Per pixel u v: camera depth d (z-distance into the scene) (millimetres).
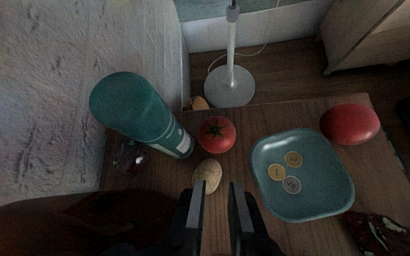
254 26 1169
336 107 237
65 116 245
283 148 259
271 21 1148
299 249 228
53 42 245
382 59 1045
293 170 250
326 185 238
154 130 143
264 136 274
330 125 233
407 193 239
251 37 1249
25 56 212
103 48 338
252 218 80
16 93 199
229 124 240
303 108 282
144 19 553
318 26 1227
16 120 196
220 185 257
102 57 333
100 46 330
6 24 205
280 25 1182
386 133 1053
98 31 332
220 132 235
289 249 228
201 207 79
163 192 261
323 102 282
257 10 1083
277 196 239
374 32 852
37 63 222
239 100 1166
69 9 279
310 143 253
